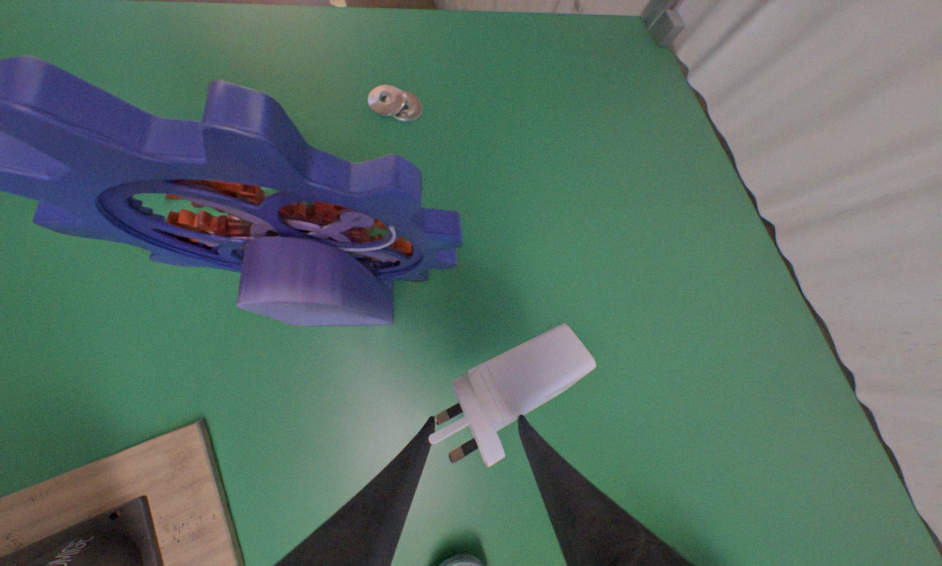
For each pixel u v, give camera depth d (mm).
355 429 244
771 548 340
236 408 224
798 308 459
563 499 78
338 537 62
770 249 473
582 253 357
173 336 223
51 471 189
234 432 220
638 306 364
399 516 82
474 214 325
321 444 235
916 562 406
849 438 424
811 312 513
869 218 385
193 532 195
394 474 90
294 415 234
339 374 250
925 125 330
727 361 387
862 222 391
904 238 370
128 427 204
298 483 225
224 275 242
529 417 290
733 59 460
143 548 184
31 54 237
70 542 171
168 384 215
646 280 378
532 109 388
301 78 302
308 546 60
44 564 153
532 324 315
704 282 409
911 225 358
